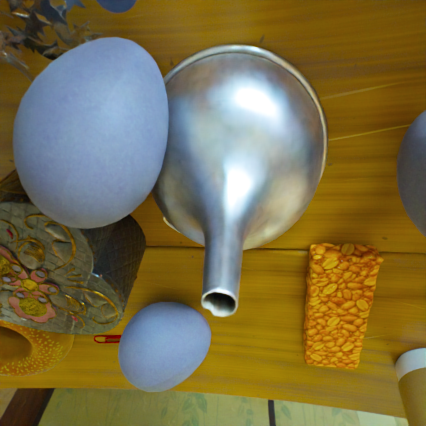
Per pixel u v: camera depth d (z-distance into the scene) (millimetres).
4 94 187
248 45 157
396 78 163
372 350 285
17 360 293
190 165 153
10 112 193
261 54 157
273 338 293
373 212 207
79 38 155
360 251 214
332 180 197
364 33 154
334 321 248
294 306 265
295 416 1130
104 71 120
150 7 155
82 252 173
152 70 136
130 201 133
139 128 124
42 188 120
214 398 1149
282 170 153
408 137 151
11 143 205
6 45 146
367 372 304
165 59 167
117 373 354
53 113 114
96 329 212
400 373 277
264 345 300
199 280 260
